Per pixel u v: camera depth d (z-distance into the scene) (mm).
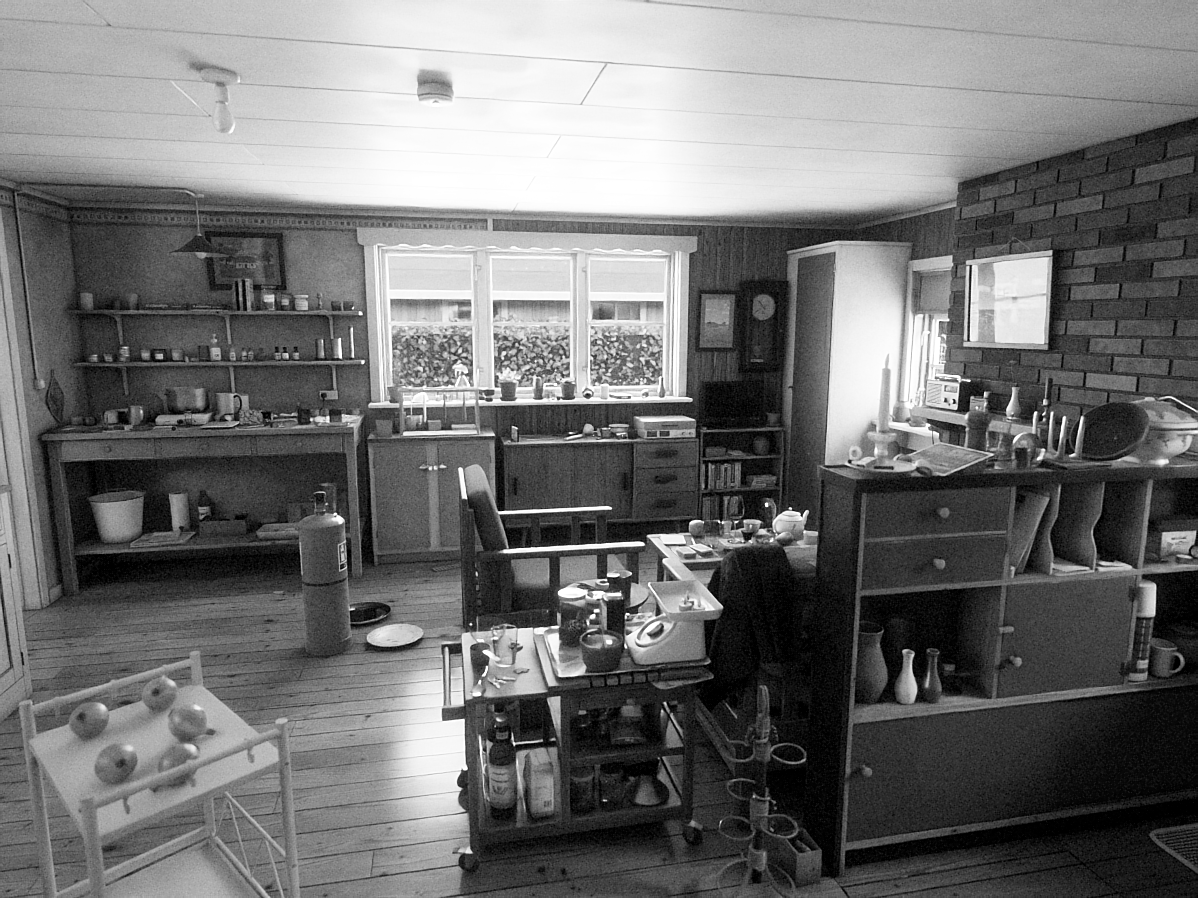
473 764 1988
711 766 2554
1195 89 2273
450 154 3161
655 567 4646
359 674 3219
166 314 4561
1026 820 2147
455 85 2250
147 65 2081
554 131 2782
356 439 4535
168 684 1920
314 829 2231
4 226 3725
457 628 3708
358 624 3755
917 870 2068
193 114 2564
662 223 5068
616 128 2738
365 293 4772
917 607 2148
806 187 3898
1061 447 2022
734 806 2255
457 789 2424
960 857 2119
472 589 3025
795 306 5192
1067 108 2473
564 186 3886
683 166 3392
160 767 1591
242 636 3608
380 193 4107
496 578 3098
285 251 4639
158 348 4582
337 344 4652
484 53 1983
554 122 2658
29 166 3421
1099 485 2031
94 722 1778
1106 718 2168
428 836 2202
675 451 4892
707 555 3396
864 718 1980
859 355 4753
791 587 2113
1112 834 2216
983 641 2077
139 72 2139
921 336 4720
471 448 4645
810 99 2380
